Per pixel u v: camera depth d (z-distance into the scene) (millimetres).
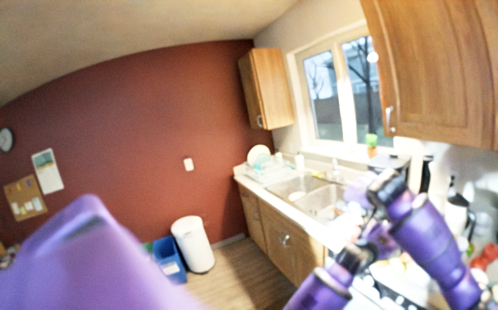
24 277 63
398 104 629
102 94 1552
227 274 1828
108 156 1672
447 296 210
